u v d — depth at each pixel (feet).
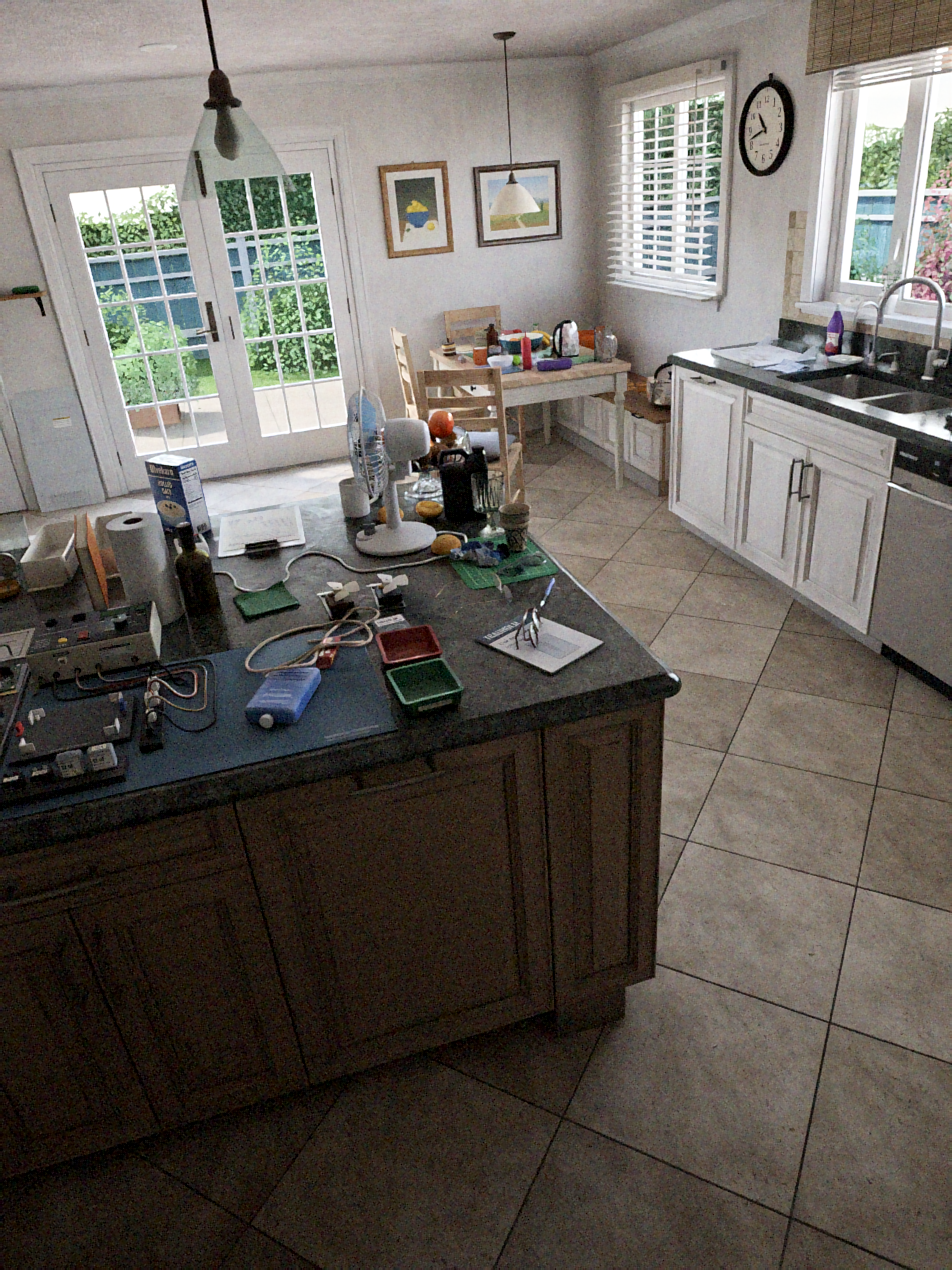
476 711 4.850
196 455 19.473
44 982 4.780
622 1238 5.049
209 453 19.537
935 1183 5.166
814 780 8.650
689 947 6.926
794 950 6.812
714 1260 4.902
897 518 9.561
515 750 4.994
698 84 14.942
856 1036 6.096
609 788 5.345
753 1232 5.016
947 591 9.061
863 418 9.638
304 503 8.378
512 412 21.199
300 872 4.971
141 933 4.816
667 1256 4.942
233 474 19.949
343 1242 5.148
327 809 4.826
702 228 16.076
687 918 7.196
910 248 11.453
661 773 5.407
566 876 5.578
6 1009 4.750
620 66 17.282
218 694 5.223
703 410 13.086
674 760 9.128
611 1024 6.354
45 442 18.267
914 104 10.828
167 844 4.588
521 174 18.839
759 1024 6.250
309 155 17.538
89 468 18.669
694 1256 4.930
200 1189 5.495
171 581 6.146
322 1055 5.651
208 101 4.961
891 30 10.368
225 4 10.632
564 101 18.470
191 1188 5.510
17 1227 5.353
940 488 8.866
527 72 17.995
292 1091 5.700
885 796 8.347
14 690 5.473
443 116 17.924
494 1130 5.703
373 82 17.267
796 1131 5.529
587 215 19.661
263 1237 5.206
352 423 6.496
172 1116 5.504
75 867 4.485
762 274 14.267
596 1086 5.926
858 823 8.044
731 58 13.718
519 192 15.520
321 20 12.160
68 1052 5.034
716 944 6.930
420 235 18.788
